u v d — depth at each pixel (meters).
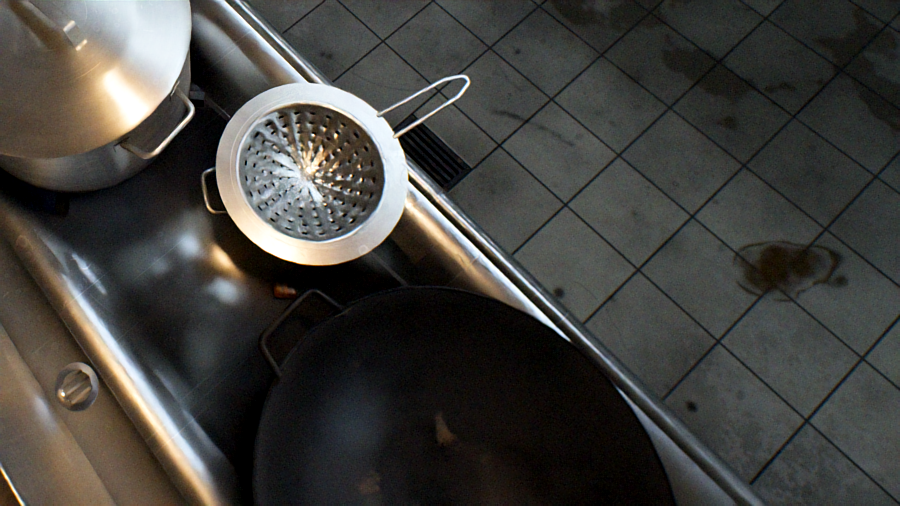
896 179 1.532
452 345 0.738
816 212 1.521
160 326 0.839
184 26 0.755
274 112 0.809
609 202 1.577
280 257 0.735
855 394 1.375
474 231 0.841
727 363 1.421
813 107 1.616
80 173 0.790
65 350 0.881
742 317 1.453
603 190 1.589
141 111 0.719
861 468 1.325
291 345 0.814
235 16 1.006
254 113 0.806
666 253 1.520
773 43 1.690
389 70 1.768
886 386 1.375
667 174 1.589
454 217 0.851
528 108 1.688
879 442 1.339
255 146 0.803
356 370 0.745
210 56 0.983
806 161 1.568
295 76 0.956
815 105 1.617
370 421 0.746
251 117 0.805
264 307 0.835
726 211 1.542
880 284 1.450
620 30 1.746
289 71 0.960
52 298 0.867
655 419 0.743
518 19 1.789
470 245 0.839
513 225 1.579
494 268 0.826
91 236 0.894
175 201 0.901
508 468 0.713
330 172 0.798
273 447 0.690
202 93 0.929
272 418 0.693
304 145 0.812
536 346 0.702
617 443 0.661
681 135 1.622
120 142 0.737
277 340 0.818
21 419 0.697
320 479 0.712
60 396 0.858
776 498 1.320
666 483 0.627
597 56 1.724
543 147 1.645
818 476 1.327
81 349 0.880
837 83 1.633
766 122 1.613
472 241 0.840
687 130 1.625
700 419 1.386
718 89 1.657
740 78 1.663
